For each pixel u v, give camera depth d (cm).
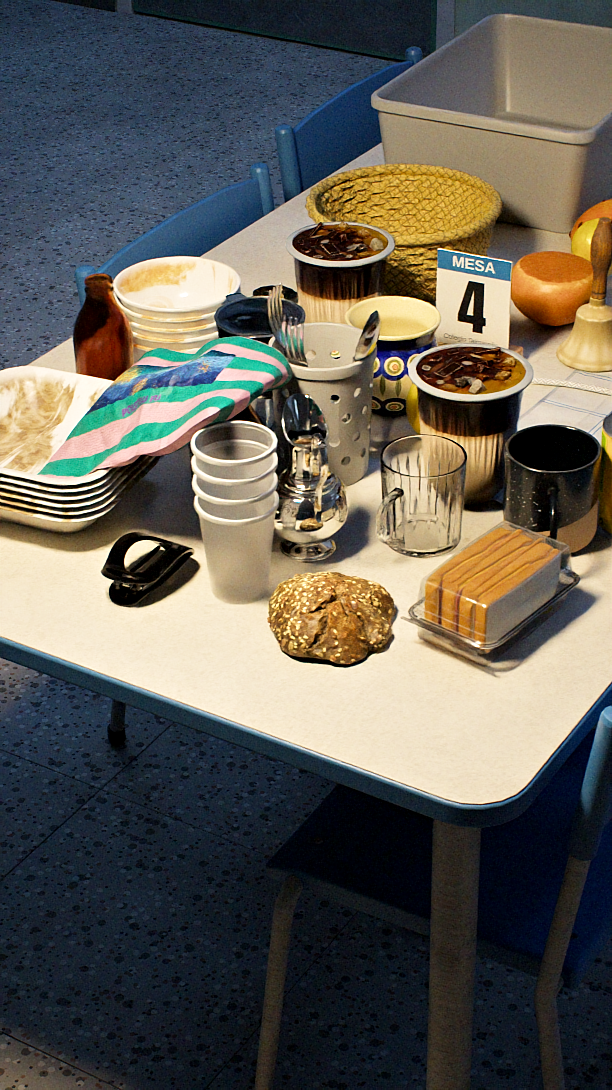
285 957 193.3
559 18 475.1
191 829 253.1
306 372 190.2
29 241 411.2
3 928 238.2
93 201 429.0
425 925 184.3
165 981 230.4
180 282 219.6
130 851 249.7
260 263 243.9
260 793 259.0
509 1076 217.6
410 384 206.6
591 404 211.9
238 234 251.5
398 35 499.9
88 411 190.9
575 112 281.1
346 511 184.7
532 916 183.7
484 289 215.4
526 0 477.4
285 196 275.2
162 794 259.1
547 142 243.7
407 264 229.2
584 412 210.3
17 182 438.6
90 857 248.8
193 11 529.2
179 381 184.6
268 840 251.1
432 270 230.6
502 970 231.3
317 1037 222.7
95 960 233.4
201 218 250.0
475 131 247.7
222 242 254.5
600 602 180.1
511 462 183.2
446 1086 181.1
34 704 275.9
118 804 257.4
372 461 202.3
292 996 228.1
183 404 182.6
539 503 183.1
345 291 212.8
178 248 246.8
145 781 261.4
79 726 271.6
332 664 172.4
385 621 175.7
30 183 438.0
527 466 182.0
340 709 166.9
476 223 229.6
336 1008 226.5
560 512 183.3
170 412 182.7
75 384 200.7
